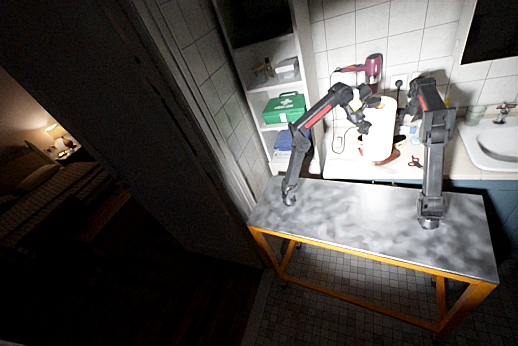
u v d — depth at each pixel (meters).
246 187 1.369
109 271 2.435
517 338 1.209
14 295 2.631
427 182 0.826
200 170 1.185
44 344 2.051
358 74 1.327
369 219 1.004
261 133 1.490
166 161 1.220
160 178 1.384
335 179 1.359
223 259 2.101
